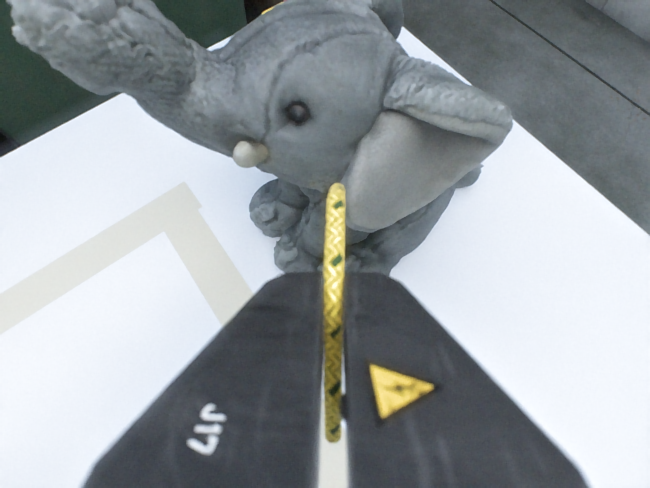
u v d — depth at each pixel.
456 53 1.547
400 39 0.481
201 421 0.068
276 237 0.385
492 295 0.354
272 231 0.364
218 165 0.421
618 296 0.348
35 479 0.313
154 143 0.437
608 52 1.515
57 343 0.354
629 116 1.395
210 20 0.764
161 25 0.164
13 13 0.136
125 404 0.332
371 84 0.197
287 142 0.207
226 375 0.078
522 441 0.064
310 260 0.341
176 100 0.185
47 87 0.675
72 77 0.160
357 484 0.058
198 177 0.417
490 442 0.064
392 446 0.063
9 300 0.372
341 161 0.219
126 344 0.351
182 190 0.411
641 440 0.304
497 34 1.578
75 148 0.439
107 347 0.351
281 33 0.185
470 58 1.534
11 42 0.590
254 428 0.067
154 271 0.377
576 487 0.057
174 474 0.060
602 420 0.311
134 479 0.059
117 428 0.325
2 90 0.635
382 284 0.105
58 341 0.355
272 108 0.196
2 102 0.650
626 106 1.413
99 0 0.141
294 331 0.089
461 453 0.062
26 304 0.370
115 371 0.343
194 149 0.431
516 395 0.321
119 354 0.348
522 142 0.415
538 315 0.345
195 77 0.184
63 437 0.324
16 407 0.335
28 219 0.406
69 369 0.345
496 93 1.461
